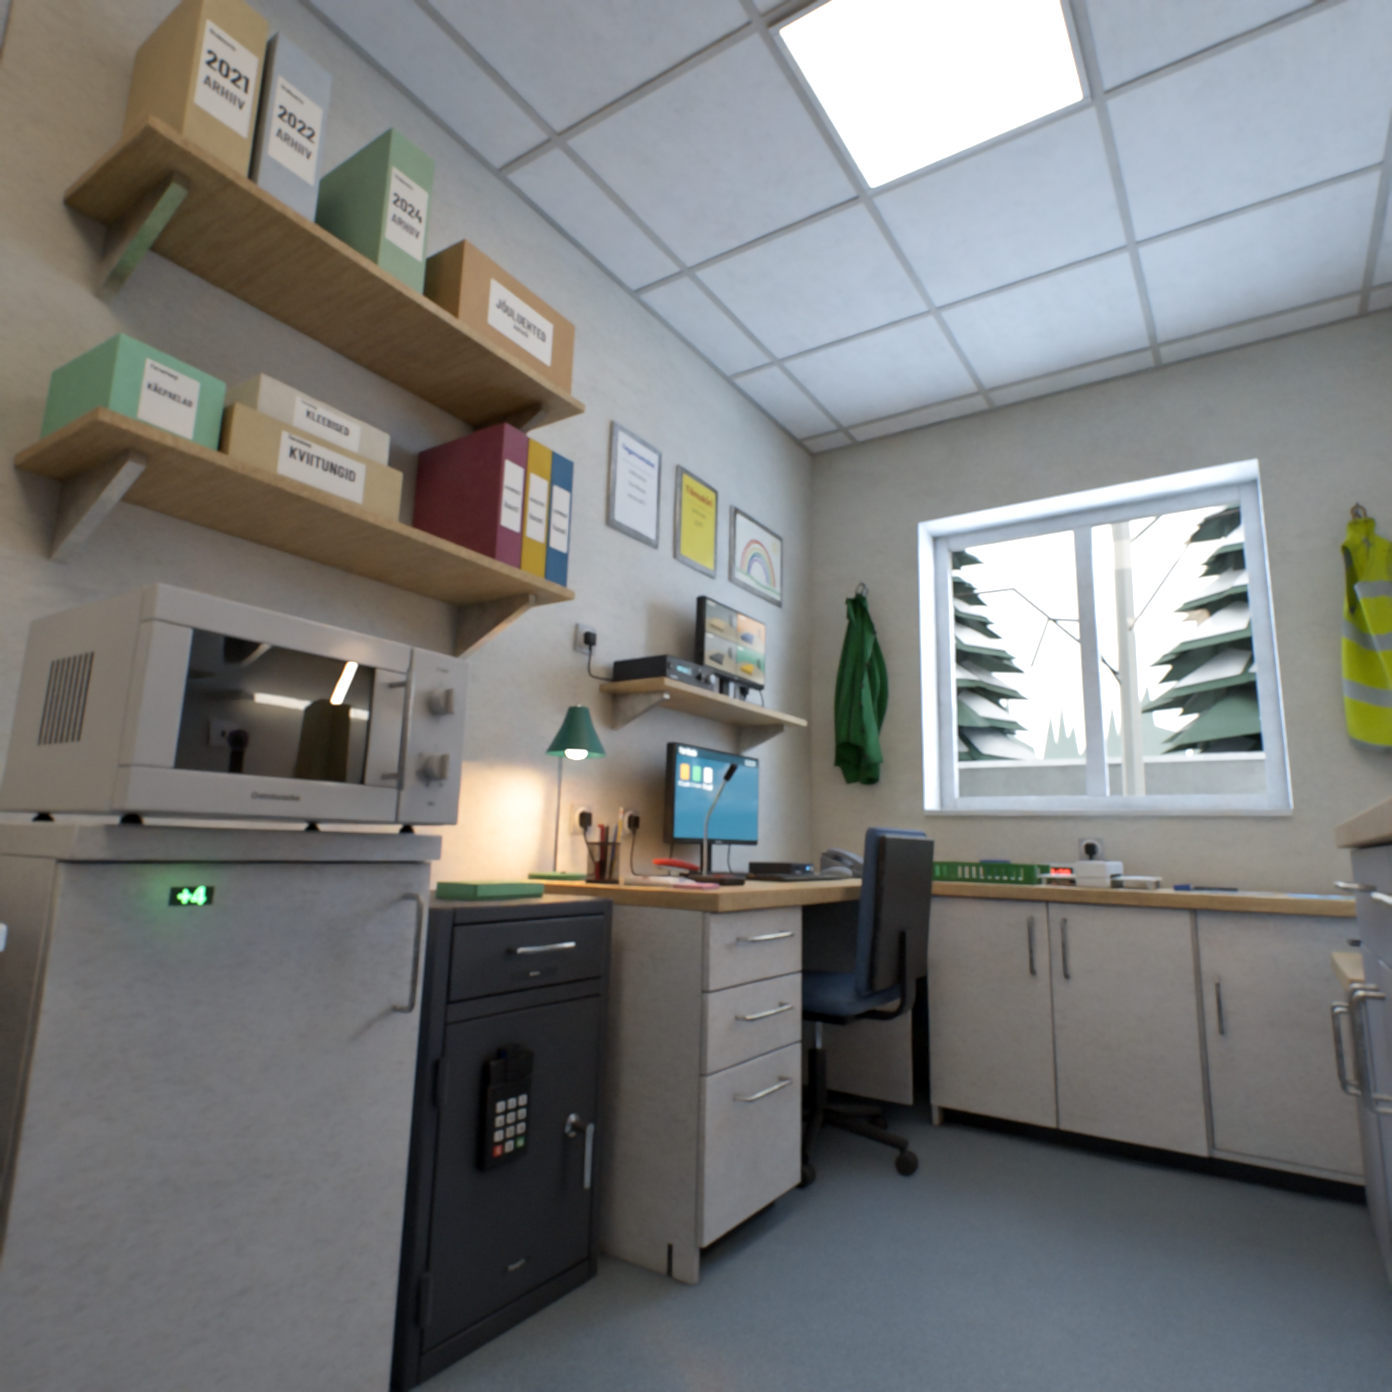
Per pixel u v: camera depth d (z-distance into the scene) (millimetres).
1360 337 2825
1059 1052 2470
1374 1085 1556
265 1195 1072
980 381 3275
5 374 1354
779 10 1846
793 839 3479
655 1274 1673
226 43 1414
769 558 3474
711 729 3023
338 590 1821
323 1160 1139
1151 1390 1349
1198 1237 1901
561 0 1841
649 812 2679
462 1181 1411
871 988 2169
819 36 1898
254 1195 1061
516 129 2177
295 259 1565
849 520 3769
